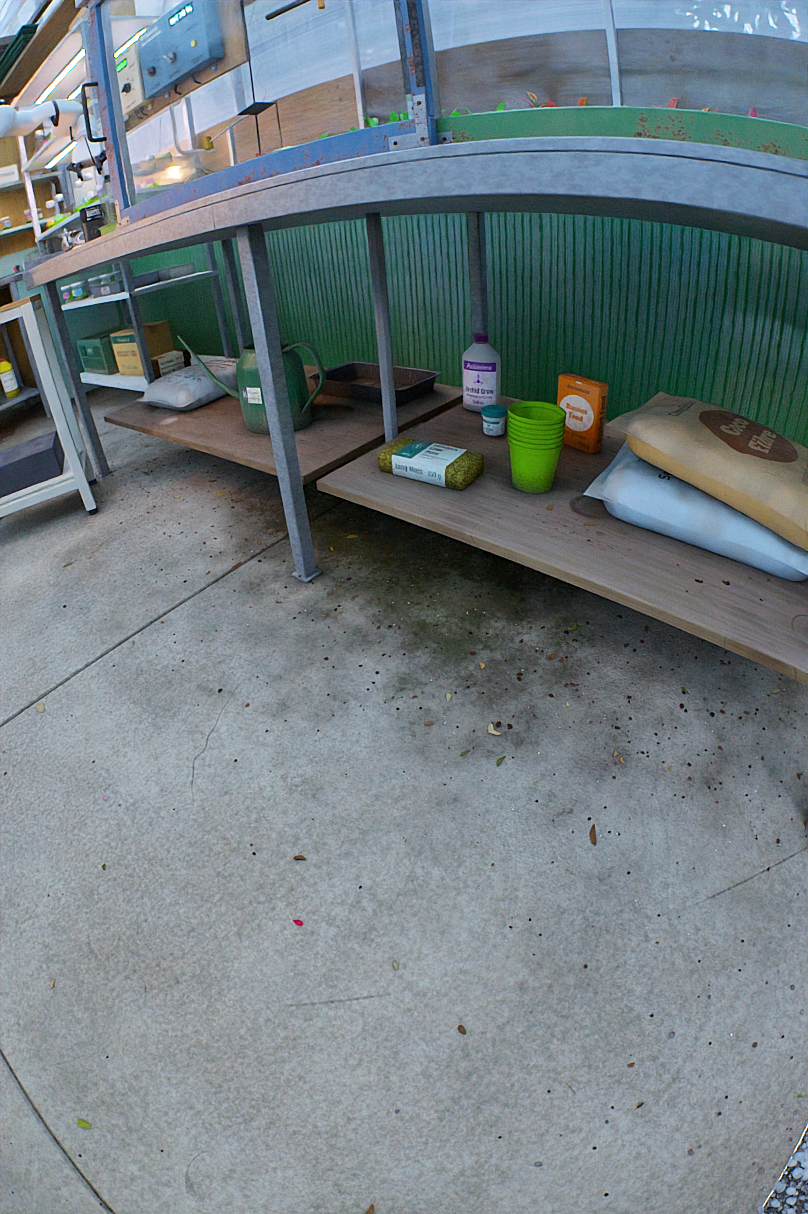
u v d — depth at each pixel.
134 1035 0.491
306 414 1.358
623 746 0.773
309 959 0.578
